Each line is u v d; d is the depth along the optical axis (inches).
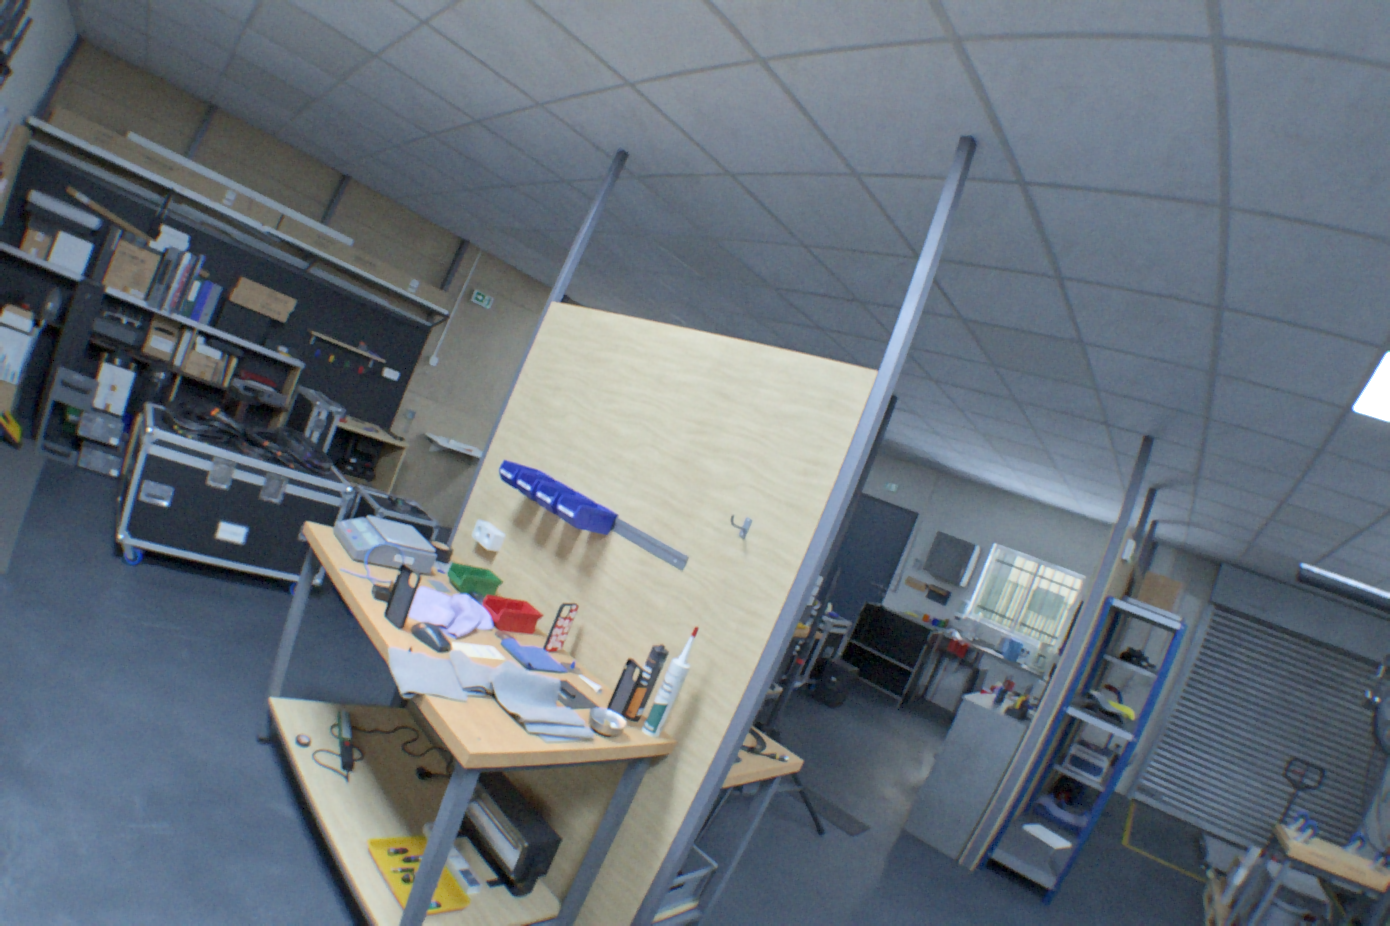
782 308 165.49
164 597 102.76
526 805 71.01
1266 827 178.46
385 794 73.03
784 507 67.34
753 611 65.94
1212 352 81.57
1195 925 111.86
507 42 83.11
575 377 95.83
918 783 175.76
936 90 60.43
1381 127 30.82
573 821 71.98
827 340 177.46
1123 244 69.82
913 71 59.14
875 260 111.29
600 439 88.32
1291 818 172.66
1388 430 67.70
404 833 67.34
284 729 75.18
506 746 50.65
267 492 123.18
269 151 179.35
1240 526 160.98
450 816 48.73
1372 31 24.56
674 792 64.87
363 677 115.81
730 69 72.28
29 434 128.11
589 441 89.64
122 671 76.05
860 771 171.45
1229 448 111.66
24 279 133.41
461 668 59.63
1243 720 201.59
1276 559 174.74
